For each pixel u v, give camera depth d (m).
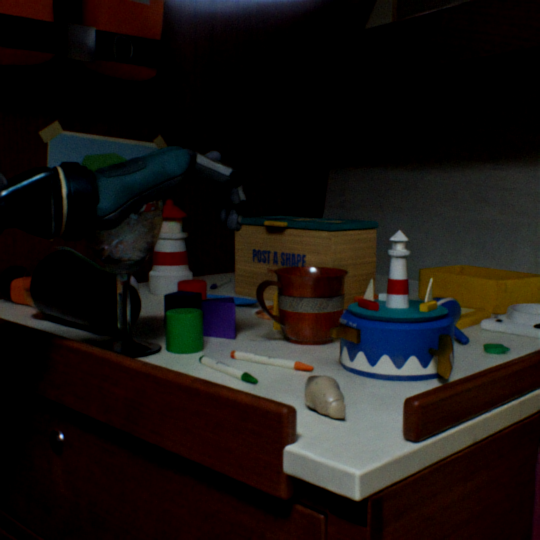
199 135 1.280
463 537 0.542
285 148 1.437
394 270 0.669
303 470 0.472
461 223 1.200
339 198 1.495
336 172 1.513
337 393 0.541
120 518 0.655
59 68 1.080
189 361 0.701
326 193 1.536
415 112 1.316
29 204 0.576
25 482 0.782
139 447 0.623
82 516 0.702
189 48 1.247
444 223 1.233
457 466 0.526
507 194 1.126
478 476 0.550
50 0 0.979
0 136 1.027
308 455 0.469
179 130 1.248
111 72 1.068
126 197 0.623
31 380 0.724
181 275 1.088
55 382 0.690
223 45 1.299
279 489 0.488
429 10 1.312
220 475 0.550
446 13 1.006
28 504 0.782
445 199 1.238
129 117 1.175
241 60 1.333
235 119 1.336
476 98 1.192
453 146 1.234
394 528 0.474
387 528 0.468
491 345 0.777
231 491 0.543
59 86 1.083
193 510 0.578
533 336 0.811
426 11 1.319
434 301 0.665
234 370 0.642
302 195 1.485
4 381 0.796
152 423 0.584
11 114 1.035
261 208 1.406
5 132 1.031
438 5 1.294
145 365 0.589
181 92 1.243
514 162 1.122
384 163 1.385
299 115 1.456
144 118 1.195
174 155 0.647
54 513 0.742
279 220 1.019
